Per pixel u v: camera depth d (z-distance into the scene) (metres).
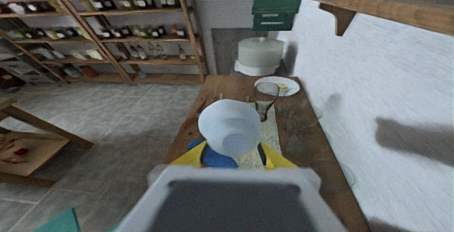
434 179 0.249
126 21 1.772
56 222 0.390
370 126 0.382
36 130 1.651
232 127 0.125
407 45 0.309
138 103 1.974
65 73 2.498
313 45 0.763
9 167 1.088
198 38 1.720
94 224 0.960
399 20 0.178
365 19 0.429
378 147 0.355
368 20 0.417
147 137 1.512
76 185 1.160
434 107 0.257
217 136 0.127
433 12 0.145
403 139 0.302
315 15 0.769
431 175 0.253
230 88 0.864
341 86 0.512
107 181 1.175
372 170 0.366
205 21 1.680
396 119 0.319
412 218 0.275
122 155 1.356
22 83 2.477
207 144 0.138
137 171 1.230
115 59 1.925
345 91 0.489
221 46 1.922
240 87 0.868
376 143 0.361
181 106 1.888
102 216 0.992
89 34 1.656
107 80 2.295
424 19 0.152
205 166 0.493
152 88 2.261
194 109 0.727
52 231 0.376
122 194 1.095
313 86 0.725
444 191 0.236
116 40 1.681
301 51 0.930
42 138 1.297
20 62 2.014
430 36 0.271
